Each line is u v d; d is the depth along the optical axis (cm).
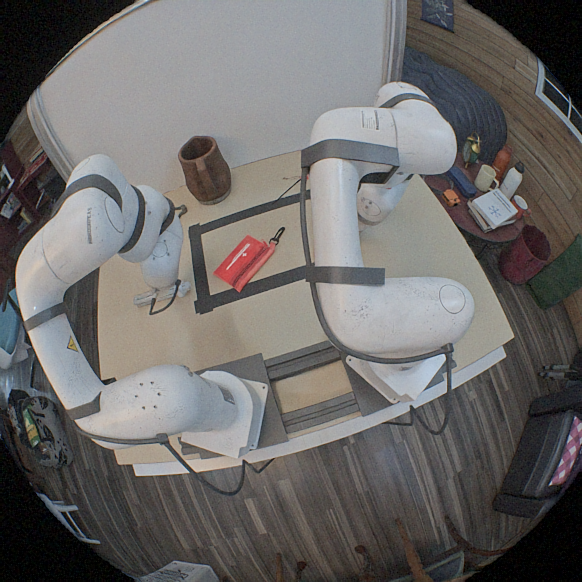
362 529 95.0
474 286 61.0
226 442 39.7
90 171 22.1
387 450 112.6
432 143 24.8
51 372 20.2
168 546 88.4
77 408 21.1
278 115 70.0
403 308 25.7
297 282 64.3
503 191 96.4
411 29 150.2
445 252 65.4
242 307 62.6
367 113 24.7
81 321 149.7
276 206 74.1
